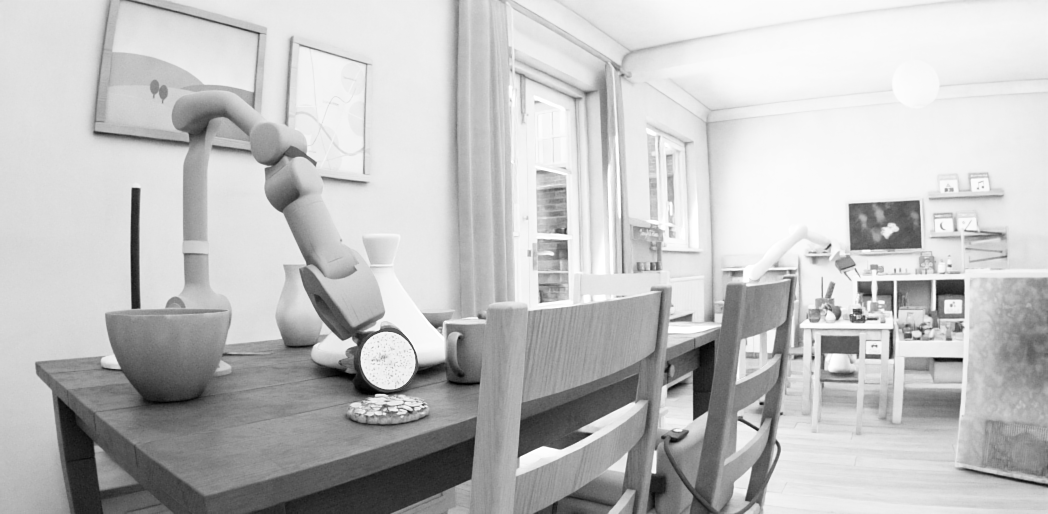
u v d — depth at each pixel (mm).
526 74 3362
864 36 3141
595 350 541
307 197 823
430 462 712
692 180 5490
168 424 588
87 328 1336
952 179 4413
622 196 3729
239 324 1746
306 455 517
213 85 1659
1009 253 3934
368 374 788
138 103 1454
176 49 1545
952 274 4152
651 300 666
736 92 5061
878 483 2030
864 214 4919
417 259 2429
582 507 929
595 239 3859
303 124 1953
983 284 1952
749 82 4746
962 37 2908
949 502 1728
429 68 2504
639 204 4319
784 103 5299
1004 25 2628
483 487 439
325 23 2034
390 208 2310
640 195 4340
